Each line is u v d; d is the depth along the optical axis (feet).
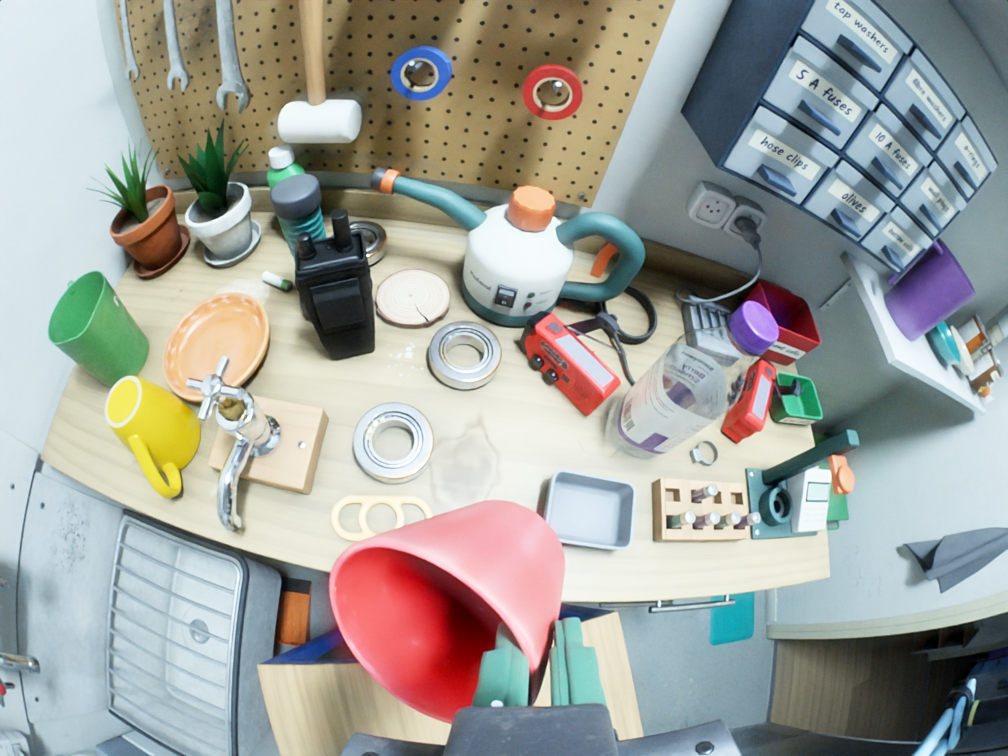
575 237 1.365
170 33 0.636
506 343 1.625
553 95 1.207
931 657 3.472
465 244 1.849
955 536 1.639
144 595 1.712
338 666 1.233
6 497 0.673
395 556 0.637
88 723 0.735
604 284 1.578
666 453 1.522
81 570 1.172
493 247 1.369
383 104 1.260
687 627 3.814
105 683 1.061
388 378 1.467
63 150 0.723
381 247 1.654
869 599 2.493
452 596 0.743
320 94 1.082
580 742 0.166
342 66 1.084
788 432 1.695
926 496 2.148
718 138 0.973
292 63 1.032
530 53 1.055
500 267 1.375
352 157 1.492
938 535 1.881
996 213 0.792
